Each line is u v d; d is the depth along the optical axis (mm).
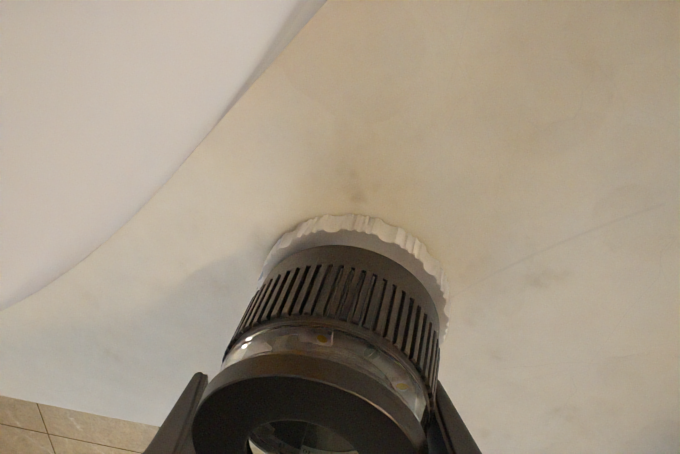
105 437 1532
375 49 136
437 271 157
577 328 164
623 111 132
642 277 152
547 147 139
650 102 129
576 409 179
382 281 143
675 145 133
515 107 136
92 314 200
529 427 186
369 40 135
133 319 197
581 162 140
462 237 156
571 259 153
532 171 143
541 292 160
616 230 146
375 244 154
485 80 134
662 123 131
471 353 176
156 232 176
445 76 136
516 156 142
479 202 150
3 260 51
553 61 129
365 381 118
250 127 153
